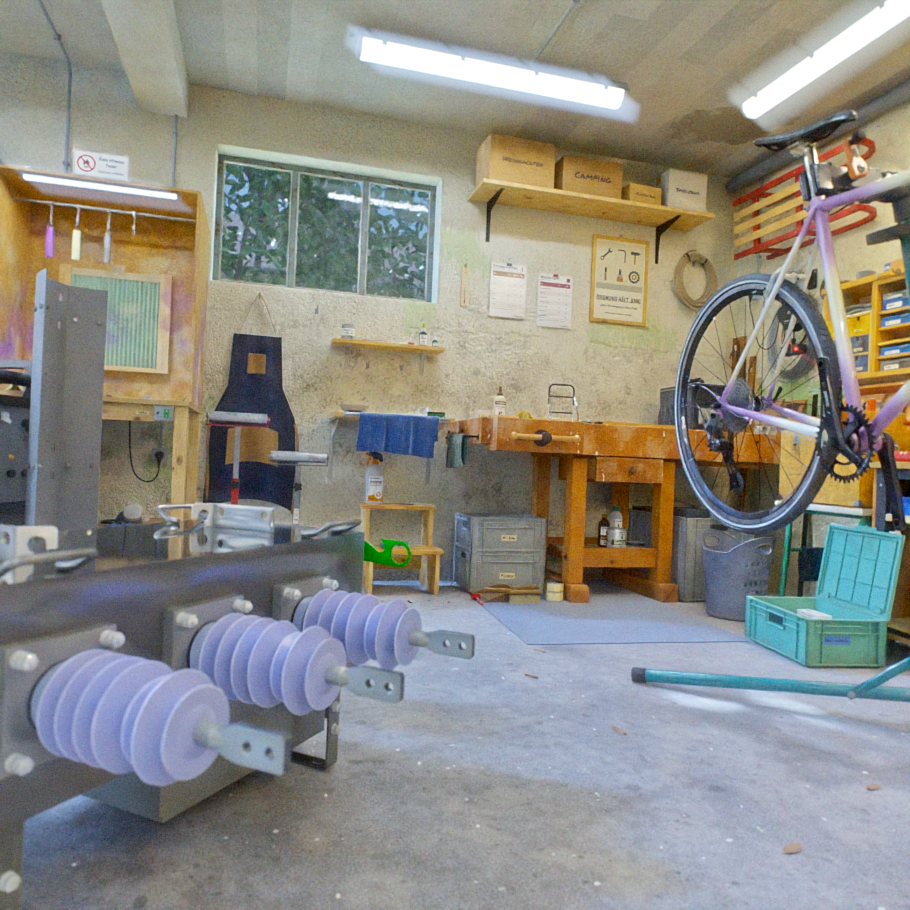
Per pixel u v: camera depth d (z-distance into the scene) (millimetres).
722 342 4306
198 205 2944
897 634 2506
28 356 3159
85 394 2197
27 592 857
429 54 3036
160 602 1044
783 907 1083
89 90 3358
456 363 3850
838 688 1929
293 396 3623
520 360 3952
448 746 1633
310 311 3642
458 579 3690
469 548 3499
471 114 3663
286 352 3611
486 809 1347
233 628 1053
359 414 3252
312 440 3647
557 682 2144
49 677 850
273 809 1312
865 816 1384
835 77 3178
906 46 2926
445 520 3841
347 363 3688
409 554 1530
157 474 3383
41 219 3170
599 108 3545
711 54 3040
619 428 3418
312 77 3366
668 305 4201
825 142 3595
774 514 1766
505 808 1354
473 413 3882
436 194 3943
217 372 3522
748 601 2786
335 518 3681
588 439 3374
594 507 4082
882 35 2859
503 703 1938
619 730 1772
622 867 1172
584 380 4060
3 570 816
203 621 1097
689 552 3505
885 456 1504
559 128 3774
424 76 3316
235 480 3271
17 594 845
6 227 2875
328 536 1444
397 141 3759
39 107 3301
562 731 1754
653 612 3217
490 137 3626
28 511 2005
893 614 2644
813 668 2420
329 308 3668
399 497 3772
